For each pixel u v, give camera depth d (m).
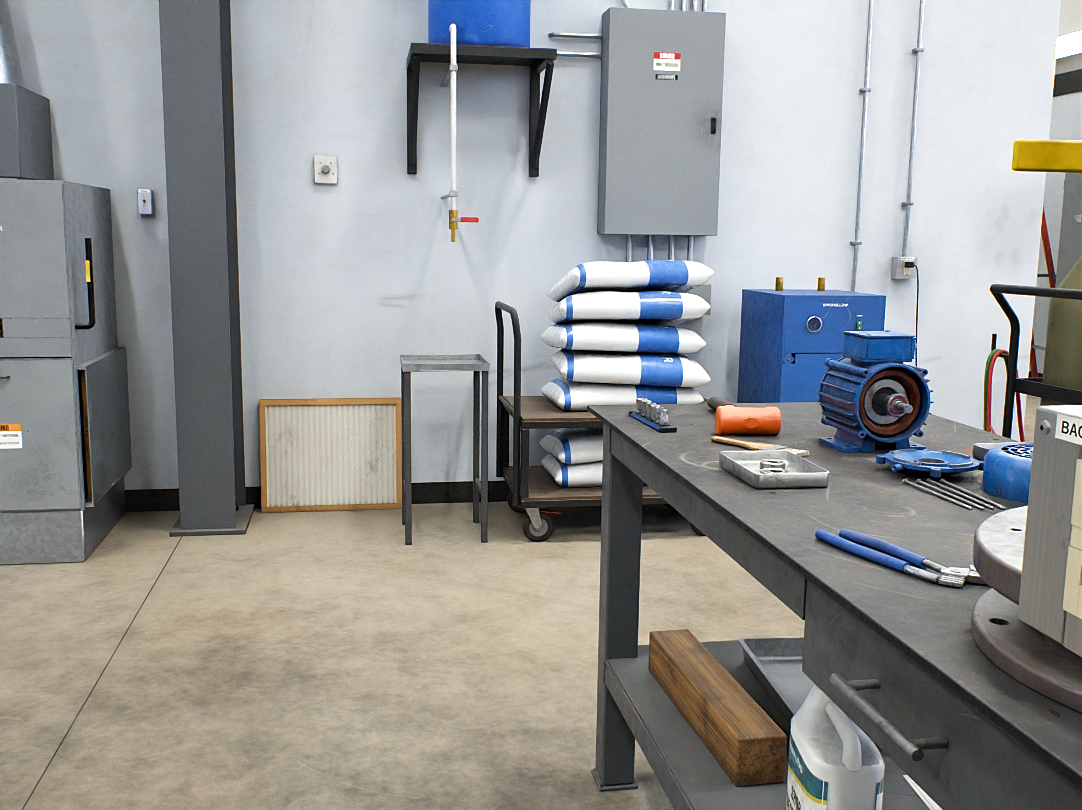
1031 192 5.147
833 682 1.088
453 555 4.114
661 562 4.059
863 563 1.219
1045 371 2.975
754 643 2.331
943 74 4.981
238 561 4.005
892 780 1.824
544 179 4.758
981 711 0.858
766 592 3.730
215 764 2.475
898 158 5.011
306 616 3.439
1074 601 0.463
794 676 2.244
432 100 4.626
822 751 1.482
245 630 3.311
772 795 1.770
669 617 3.472
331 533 4.395
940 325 5.181
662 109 4.642
